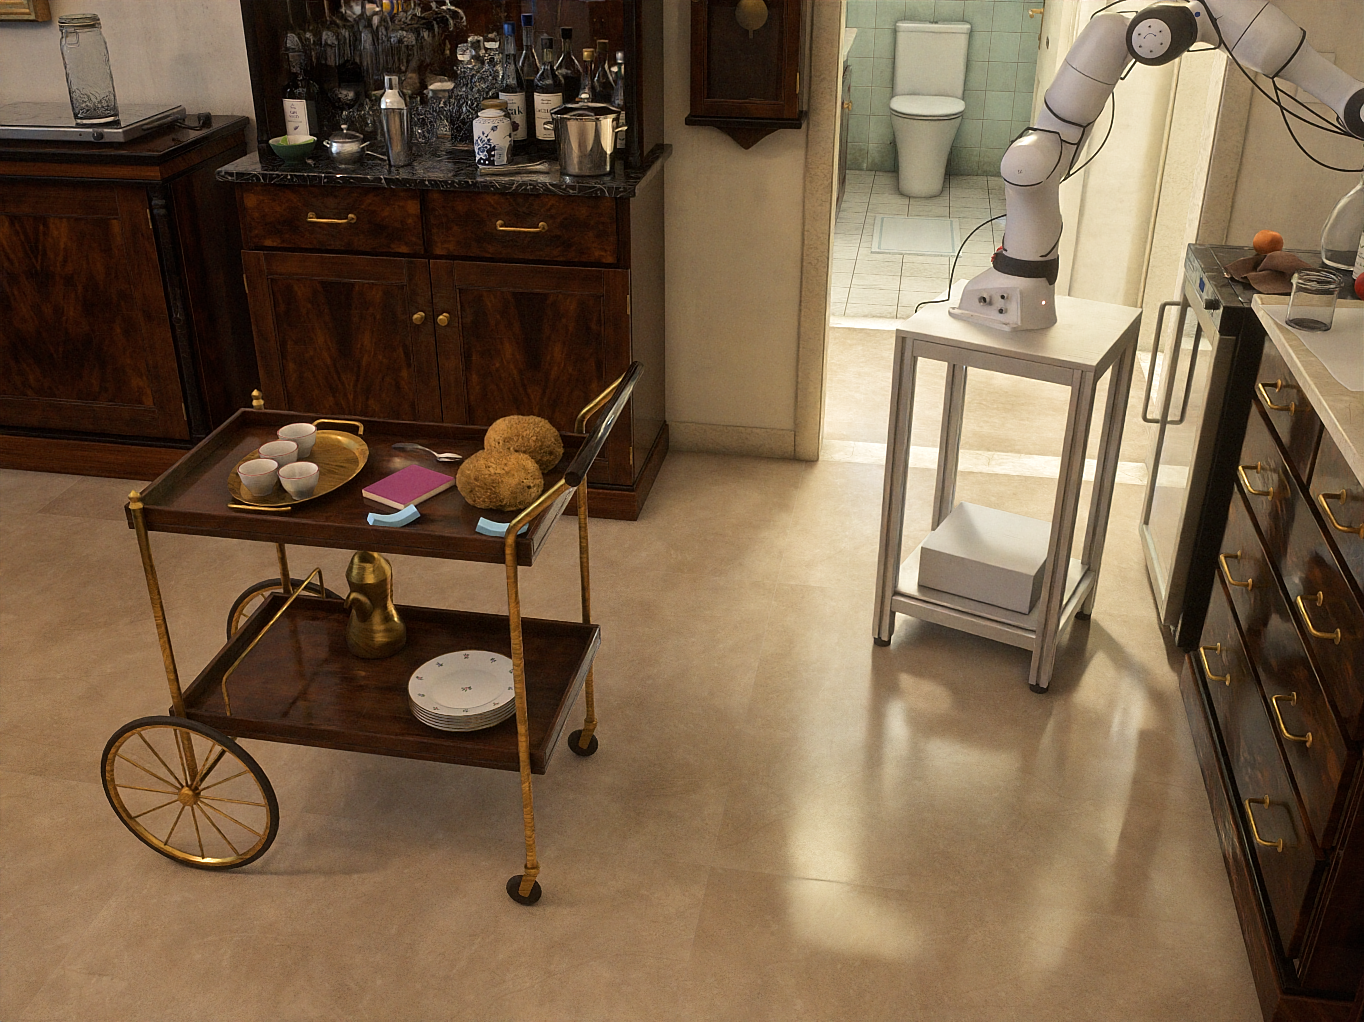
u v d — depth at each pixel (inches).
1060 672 117.04
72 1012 83.32
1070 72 97.72
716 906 91.84
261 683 95.29
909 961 87.26
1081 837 97.89
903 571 121.22
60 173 136.30
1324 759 77.15
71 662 118.70
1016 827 98.94
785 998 84.54
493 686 92.34
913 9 269.93
